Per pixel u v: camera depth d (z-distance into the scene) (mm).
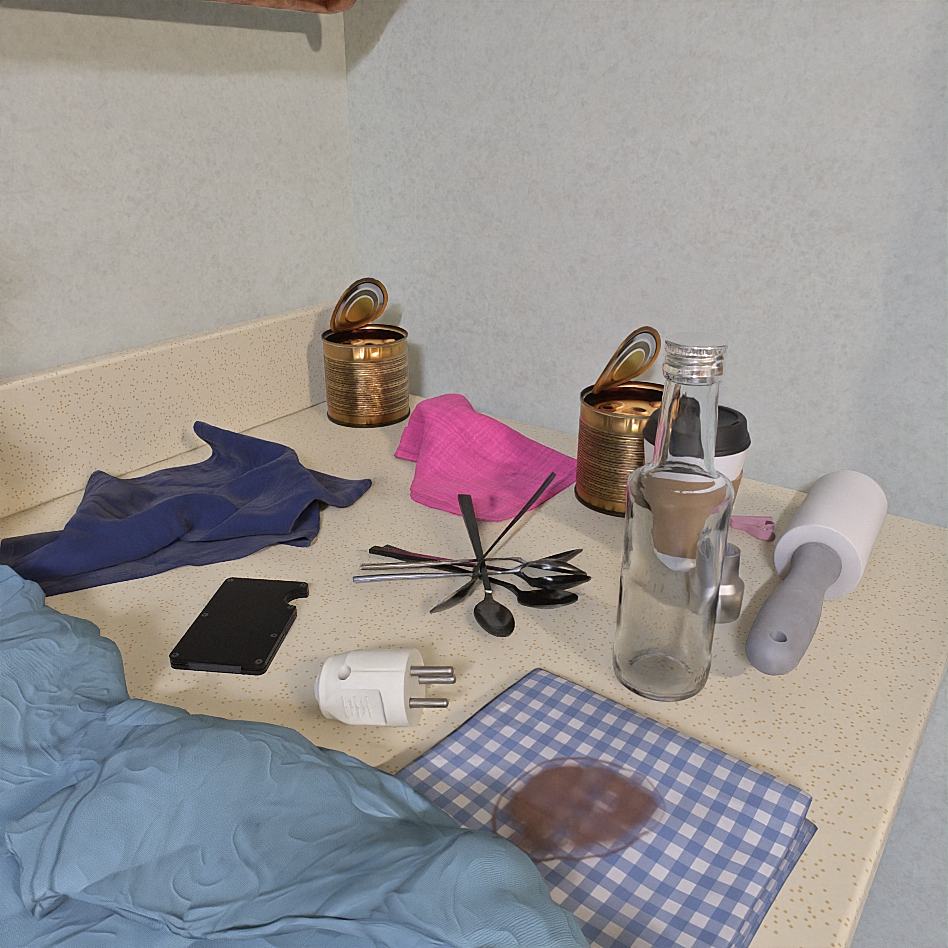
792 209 625
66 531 545
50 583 538
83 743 348
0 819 316
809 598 460
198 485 676
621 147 689
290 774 320
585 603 518
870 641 482
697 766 371
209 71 714
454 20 743
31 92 604
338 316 793
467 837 272
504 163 760
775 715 423
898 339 610
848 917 318
